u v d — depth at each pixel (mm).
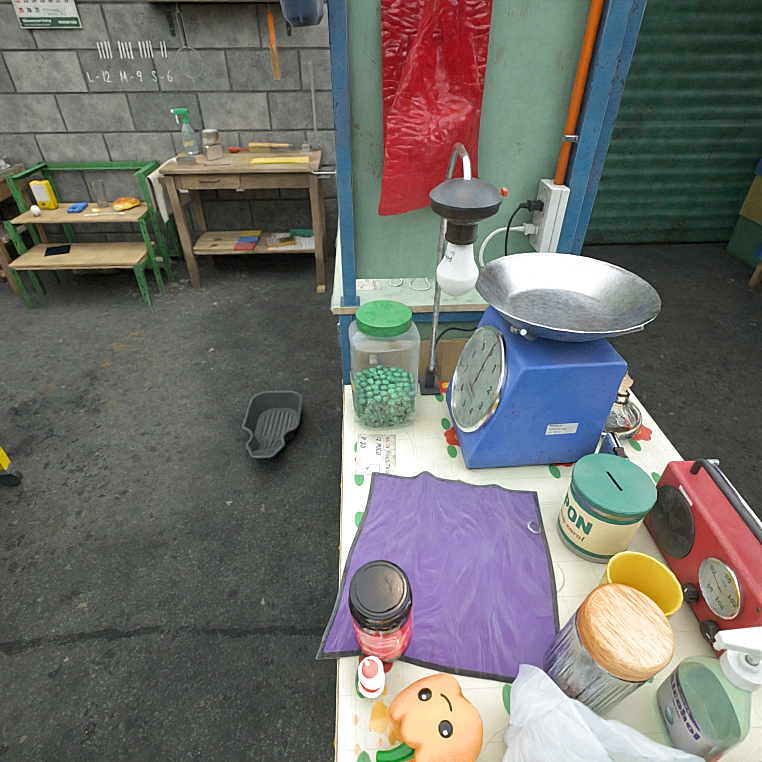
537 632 595
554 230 933
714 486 623
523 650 578
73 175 2947
